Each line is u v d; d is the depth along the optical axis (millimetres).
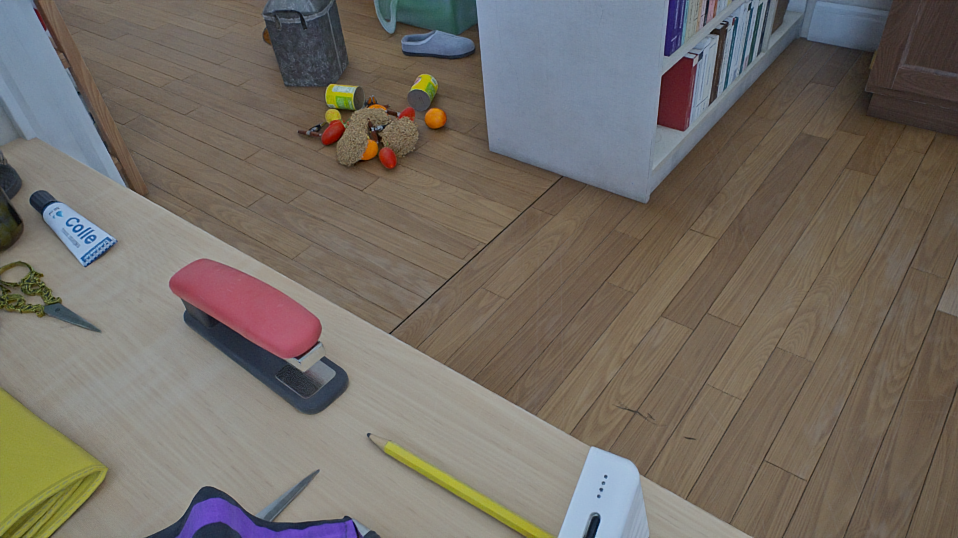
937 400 1254
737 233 1641
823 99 2054
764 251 1587
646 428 1263
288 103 2329
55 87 733
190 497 391
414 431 411
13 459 391
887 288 1468
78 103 756
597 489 201
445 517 369
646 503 365
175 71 2599
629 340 1423
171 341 485
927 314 1406
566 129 1774
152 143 2206
